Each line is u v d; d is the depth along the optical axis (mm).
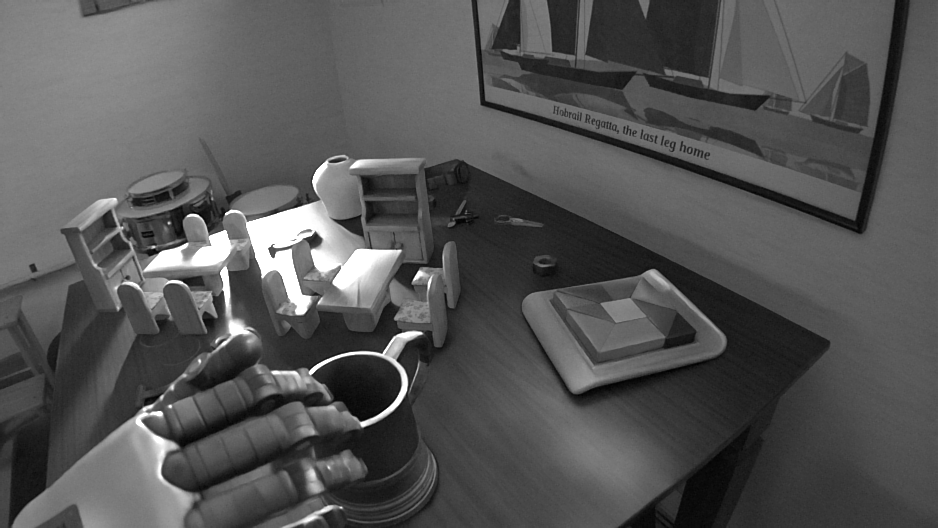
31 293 1791
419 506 425
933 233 528
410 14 1476
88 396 577
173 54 1792
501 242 825
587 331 565
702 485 669
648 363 535
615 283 649
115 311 744
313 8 2000
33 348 1660
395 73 1687
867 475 684
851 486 714
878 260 604
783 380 501
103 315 739
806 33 587
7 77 1504
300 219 975
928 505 595
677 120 823
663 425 477
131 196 1613
